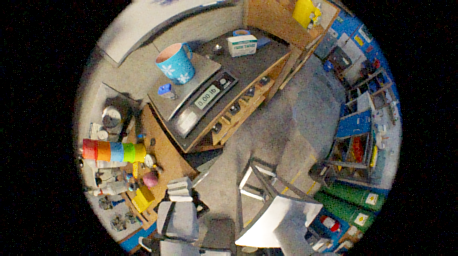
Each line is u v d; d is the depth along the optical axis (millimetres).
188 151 306
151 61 244
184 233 86
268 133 1243
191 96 287
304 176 1128
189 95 272
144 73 255
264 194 990
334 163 886
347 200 406
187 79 269
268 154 1198
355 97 1234
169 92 213
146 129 346
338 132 1113
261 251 740
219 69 293
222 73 303
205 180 1143
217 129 595
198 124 306
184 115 280
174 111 262
